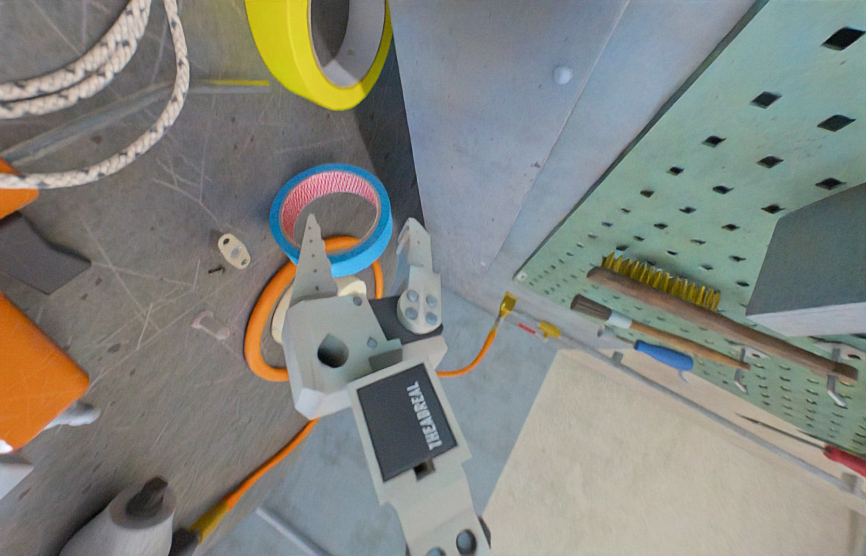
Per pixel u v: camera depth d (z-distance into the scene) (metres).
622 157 0.283
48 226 0.139
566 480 1.207
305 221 0.307
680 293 0.368
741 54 0.174
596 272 0.381
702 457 1.191
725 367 0.554
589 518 1.169
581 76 0.130
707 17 0.184
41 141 0.112
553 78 0.137
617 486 1.188
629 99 0.249
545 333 0.920
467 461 1.251
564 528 1.168
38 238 0.120
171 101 0.138
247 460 0.458
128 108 0.129
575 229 0.414
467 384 1.326
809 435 0.486
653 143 0.249
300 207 0.274
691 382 0.793
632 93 0.244
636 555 1.129
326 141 0.278
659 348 0.563
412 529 0.089
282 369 0.407
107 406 0.208
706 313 0.356
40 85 0.115
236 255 0.216
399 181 0.470
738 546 1.113
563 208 0.423
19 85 0.111
